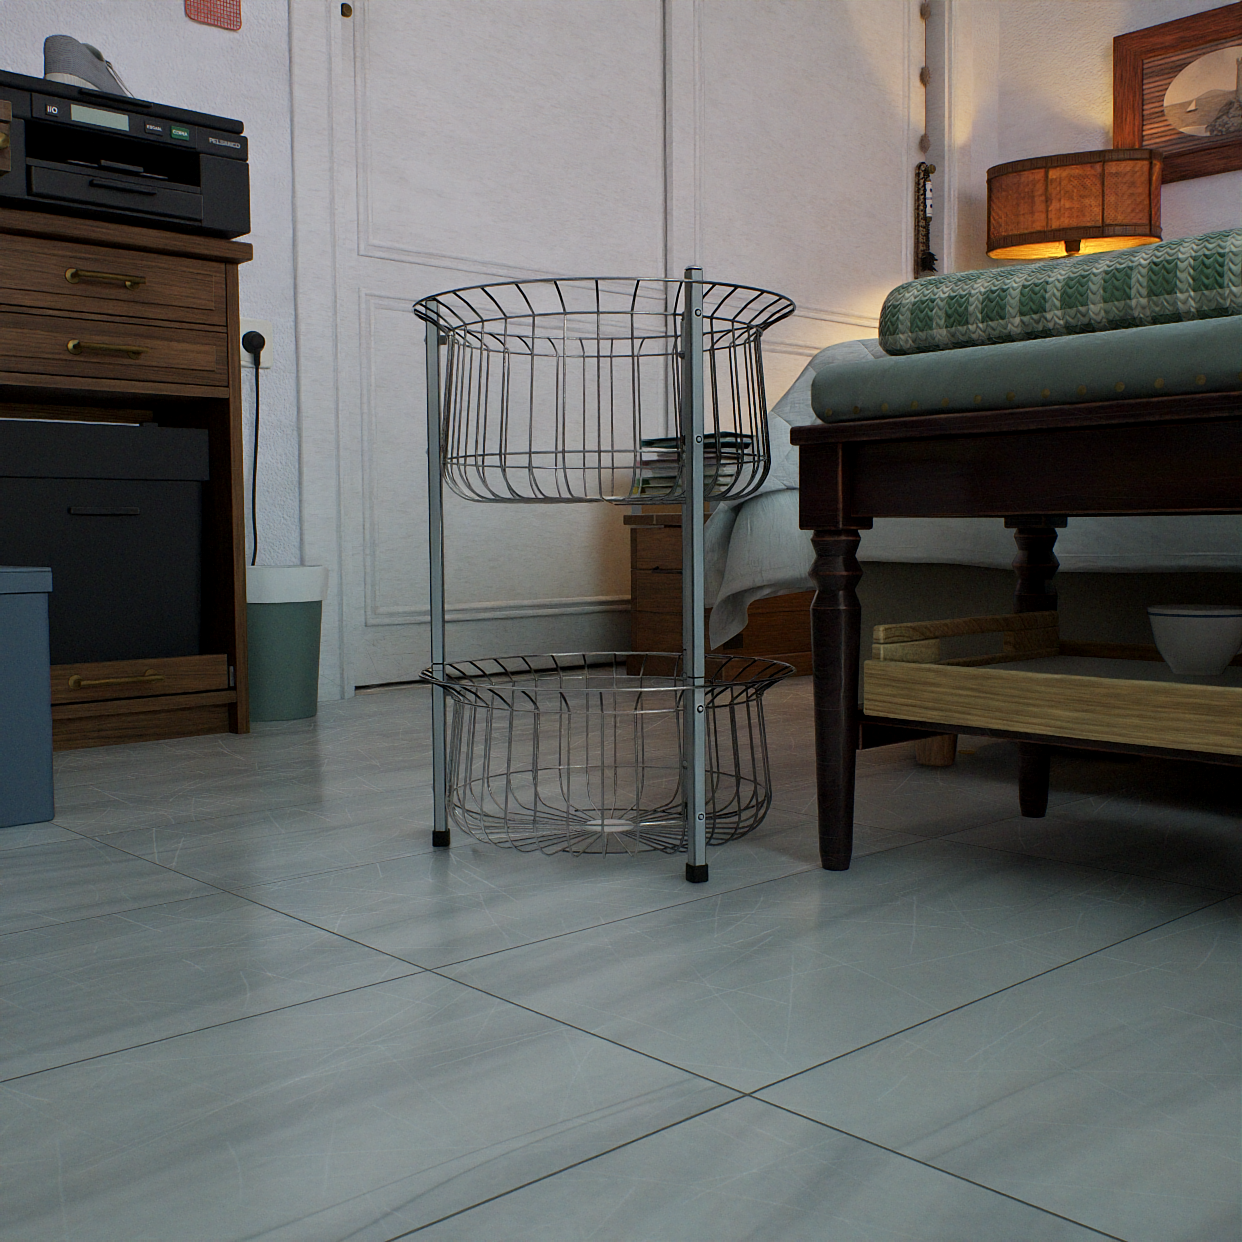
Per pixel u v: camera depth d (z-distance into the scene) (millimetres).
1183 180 3606
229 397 2113
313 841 1392
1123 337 1021
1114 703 1057
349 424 2680
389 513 2749
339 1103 750
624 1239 603
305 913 1127
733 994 921
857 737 1264
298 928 1085
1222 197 3539
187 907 1149
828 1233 607
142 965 994
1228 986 929
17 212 1865
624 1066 799
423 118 2768
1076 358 1044
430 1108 743
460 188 2834
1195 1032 845
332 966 988
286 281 2504
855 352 1756
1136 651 1377
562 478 3044
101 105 1906
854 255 3631
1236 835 1383
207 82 2390
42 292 1920
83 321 1959
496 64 2883
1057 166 3534
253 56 2445
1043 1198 637
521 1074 788
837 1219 619
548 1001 911
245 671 2146
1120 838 1374
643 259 3181
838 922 1088
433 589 1349
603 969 976
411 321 2767
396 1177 663
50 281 1924
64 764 1876
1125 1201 634
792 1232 608
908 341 1177
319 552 2552
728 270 3316
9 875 1263
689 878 1216
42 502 1953
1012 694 1120
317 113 2516
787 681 2830
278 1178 663
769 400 3430
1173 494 1006
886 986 935
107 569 2021
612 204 3112
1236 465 972
